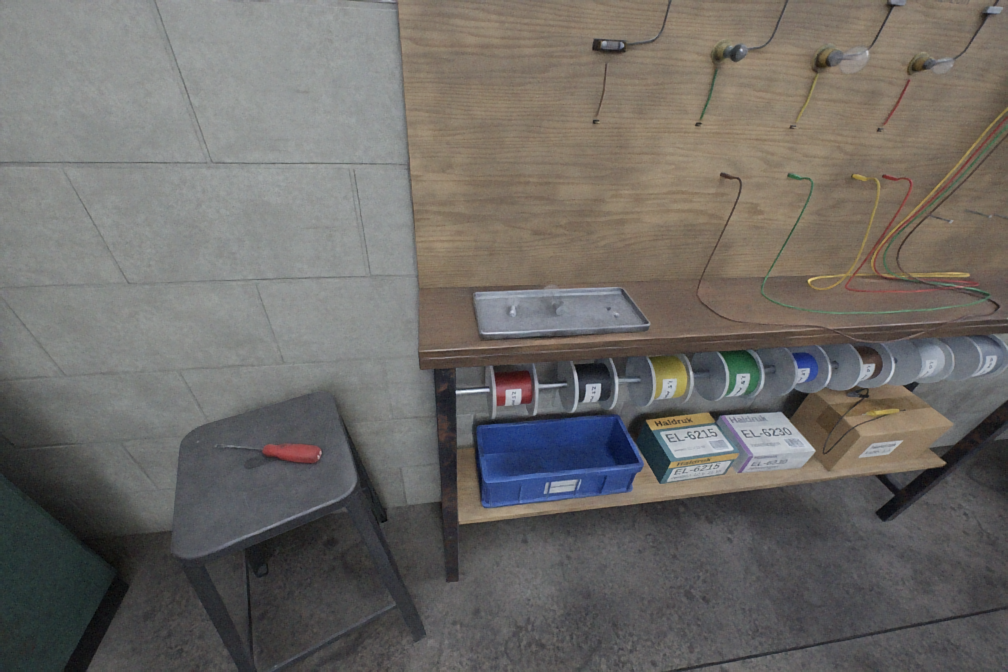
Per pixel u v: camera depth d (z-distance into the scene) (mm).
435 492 1302
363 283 810
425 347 614
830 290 851
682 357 873
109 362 836
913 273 930
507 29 552
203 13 533
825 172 752
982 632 1102
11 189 623
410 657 1004
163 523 1197
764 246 836
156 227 688
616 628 1074
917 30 626
